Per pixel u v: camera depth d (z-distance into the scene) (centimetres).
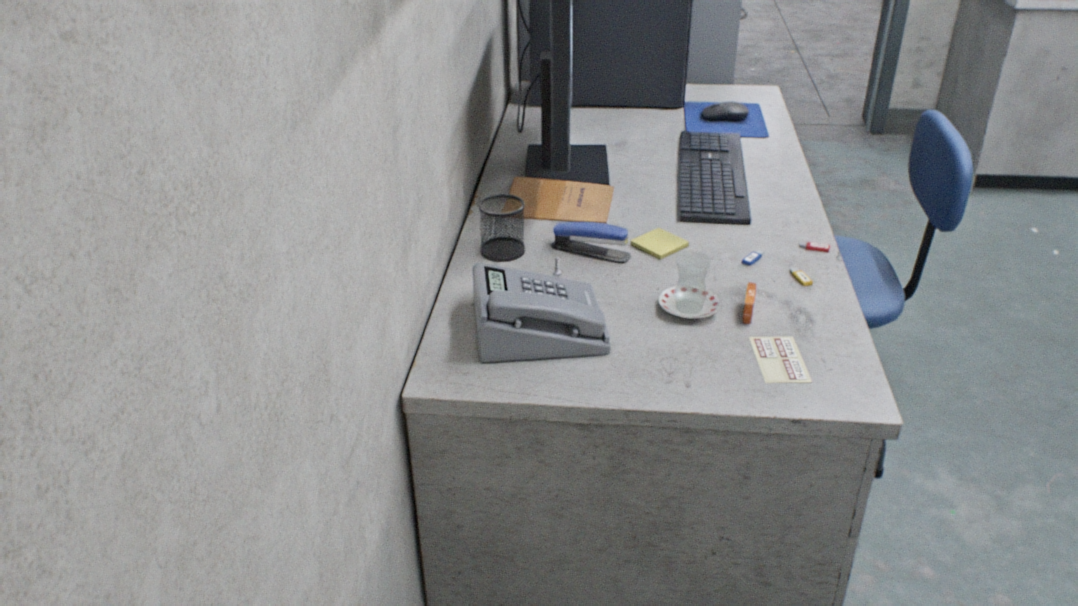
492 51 210.2
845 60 498.4
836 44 523.6
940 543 203.9
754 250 166.6
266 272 82.3
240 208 76.1
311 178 93.0
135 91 59.2
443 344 142.3
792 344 140.9
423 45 140.4
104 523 57.7
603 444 134.0
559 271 159.7
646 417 128.6
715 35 247.5
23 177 48.5
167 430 65.3
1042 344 268.6
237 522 78.3
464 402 130.5
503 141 212.3
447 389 132.6
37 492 50.9
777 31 547.4
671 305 150.1
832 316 147.7
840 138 404.4
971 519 209.9
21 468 49.4
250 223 78.3
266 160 81.2
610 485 138.1
